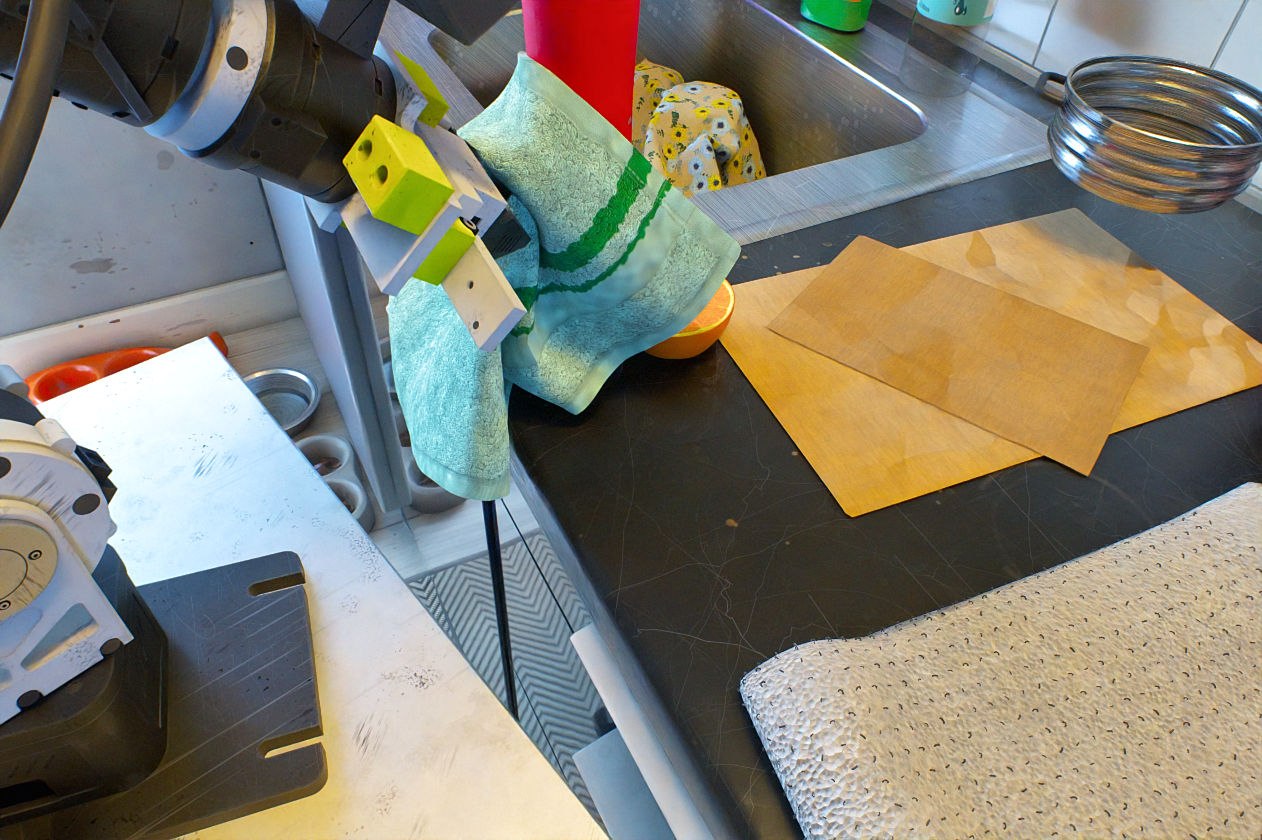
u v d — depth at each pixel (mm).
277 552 468
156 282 1771
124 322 1778
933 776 330
